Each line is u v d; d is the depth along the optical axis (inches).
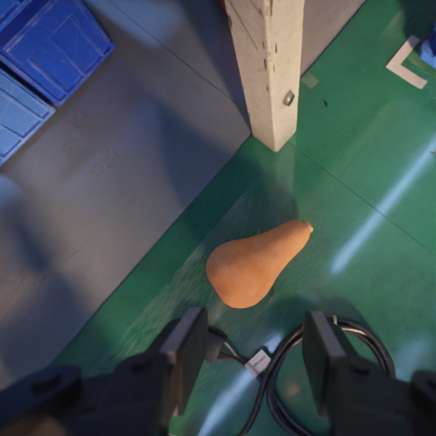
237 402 10.65
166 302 11.28
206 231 11.58
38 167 12.34
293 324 10.94
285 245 9.77
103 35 12.09
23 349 11.33
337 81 12.18
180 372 2.93
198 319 3.73
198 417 10.65
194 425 10.62
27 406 2.02
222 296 9.11
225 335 11.00
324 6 12.71
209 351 10.43
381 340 10.71
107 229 11.84
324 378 3.04
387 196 11.42
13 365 11.27
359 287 11.01
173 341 3.10
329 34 12.53
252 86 8.66
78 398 2.35
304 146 11.87
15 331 11.44
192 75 12.59
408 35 12.29
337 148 11.79
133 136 12.34
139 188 12.01
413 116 11.82
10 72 12.53
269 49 6.80
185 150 12.14
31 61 10.84
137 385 2.27
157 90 12.57
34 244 11.89
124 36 12.98
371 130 11.82
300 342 10.84
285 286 11.14
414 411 2.41
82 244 11.80
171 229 11.66
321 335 3.46
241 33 6.96
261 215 11.56
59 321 11.42
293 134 11.96
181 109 12.40
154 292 11.35
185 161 12.07
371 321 10.82
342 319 10.53
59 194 12.14
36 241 11.91
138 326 11.20
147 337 11.13
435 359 10.53
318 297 11.03
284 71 7.95
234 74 12.50
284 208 11.56
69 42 11.46
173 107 12.43
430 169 11.49
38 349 11.31
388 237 11.21
